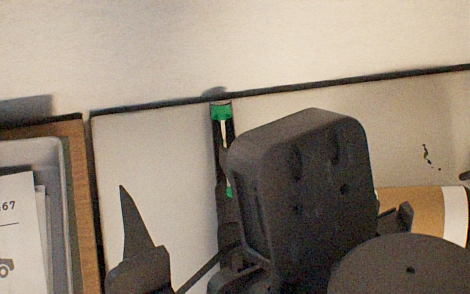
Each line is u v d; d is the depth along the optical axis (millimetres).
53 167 719
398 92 773
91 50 620
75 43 603
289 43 673
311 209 301
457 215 684
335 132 302
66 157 728
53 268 700
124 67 663
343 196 307
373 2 620
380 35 687
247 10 599
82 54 624
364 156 308
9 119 732
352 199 309
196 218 727
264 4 594
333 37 675
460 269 273
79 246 711
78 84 681
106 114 764
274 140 295
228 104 744
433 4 640
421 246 281
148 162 734
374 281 269
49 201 711
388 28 675
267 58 697
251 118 753
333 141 304
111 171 729
